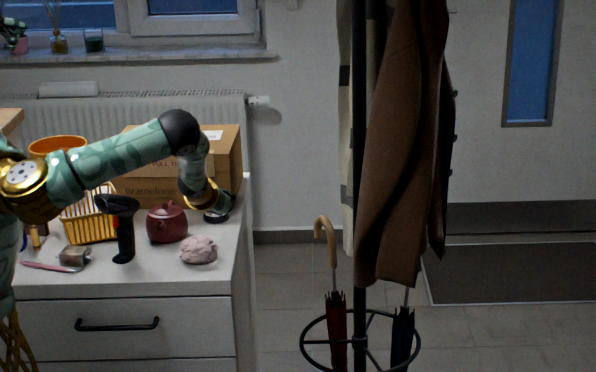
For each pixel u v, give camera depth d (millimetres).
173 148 1294
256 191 3807
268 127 3678
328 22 3488
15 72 3554
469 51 3581
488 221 3925
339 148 2107
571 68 3620
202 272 1759
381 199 1800
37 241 1855
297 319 3319
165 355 1807
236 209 2041
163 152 1291
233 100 3484
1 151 1280
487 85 3646
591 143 3769
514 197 3876
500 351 3096
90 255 1837
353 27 1812
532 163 3805
